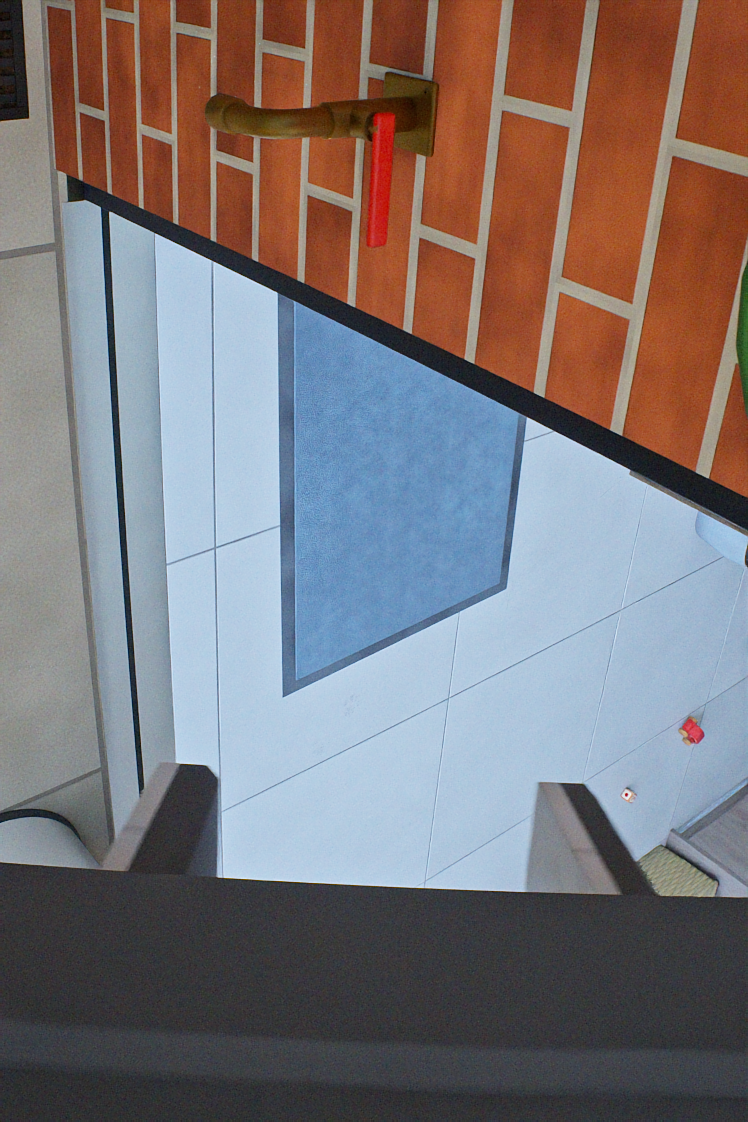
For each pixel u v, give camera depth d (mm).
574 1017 80
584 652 2787
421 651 2321
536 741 2832
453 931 91
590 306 759
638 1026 80
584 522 2514
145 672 1827
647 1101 75
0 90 1257
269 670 2034
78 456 1561
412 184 859
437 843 2735
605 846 136
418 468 2046
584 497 2467
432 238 861
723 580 3145
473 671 2487
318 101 917
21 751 1731
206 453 1712
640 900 97
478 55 766
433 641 2333
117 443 1590
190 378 1629
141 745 1896
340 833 2430
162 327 1557
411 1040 77
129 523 1669
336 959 86
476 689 2529
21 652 1646
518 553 2394
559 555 2506
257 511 1837
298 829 2319
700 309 690
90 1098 72
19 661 1651
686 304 697
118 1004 79
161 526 1716
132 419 1589
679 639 3125
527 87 742
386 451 1969
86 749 1821
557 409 864
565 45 706
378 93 858
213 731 2008
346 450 1902
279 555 1917
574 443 2349
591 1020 80
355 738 2306
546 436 2272
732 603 3259
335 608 2069
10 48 1239
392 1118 72
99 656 1750
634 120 684
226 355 1653
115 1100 72
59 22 1229
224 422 1708
